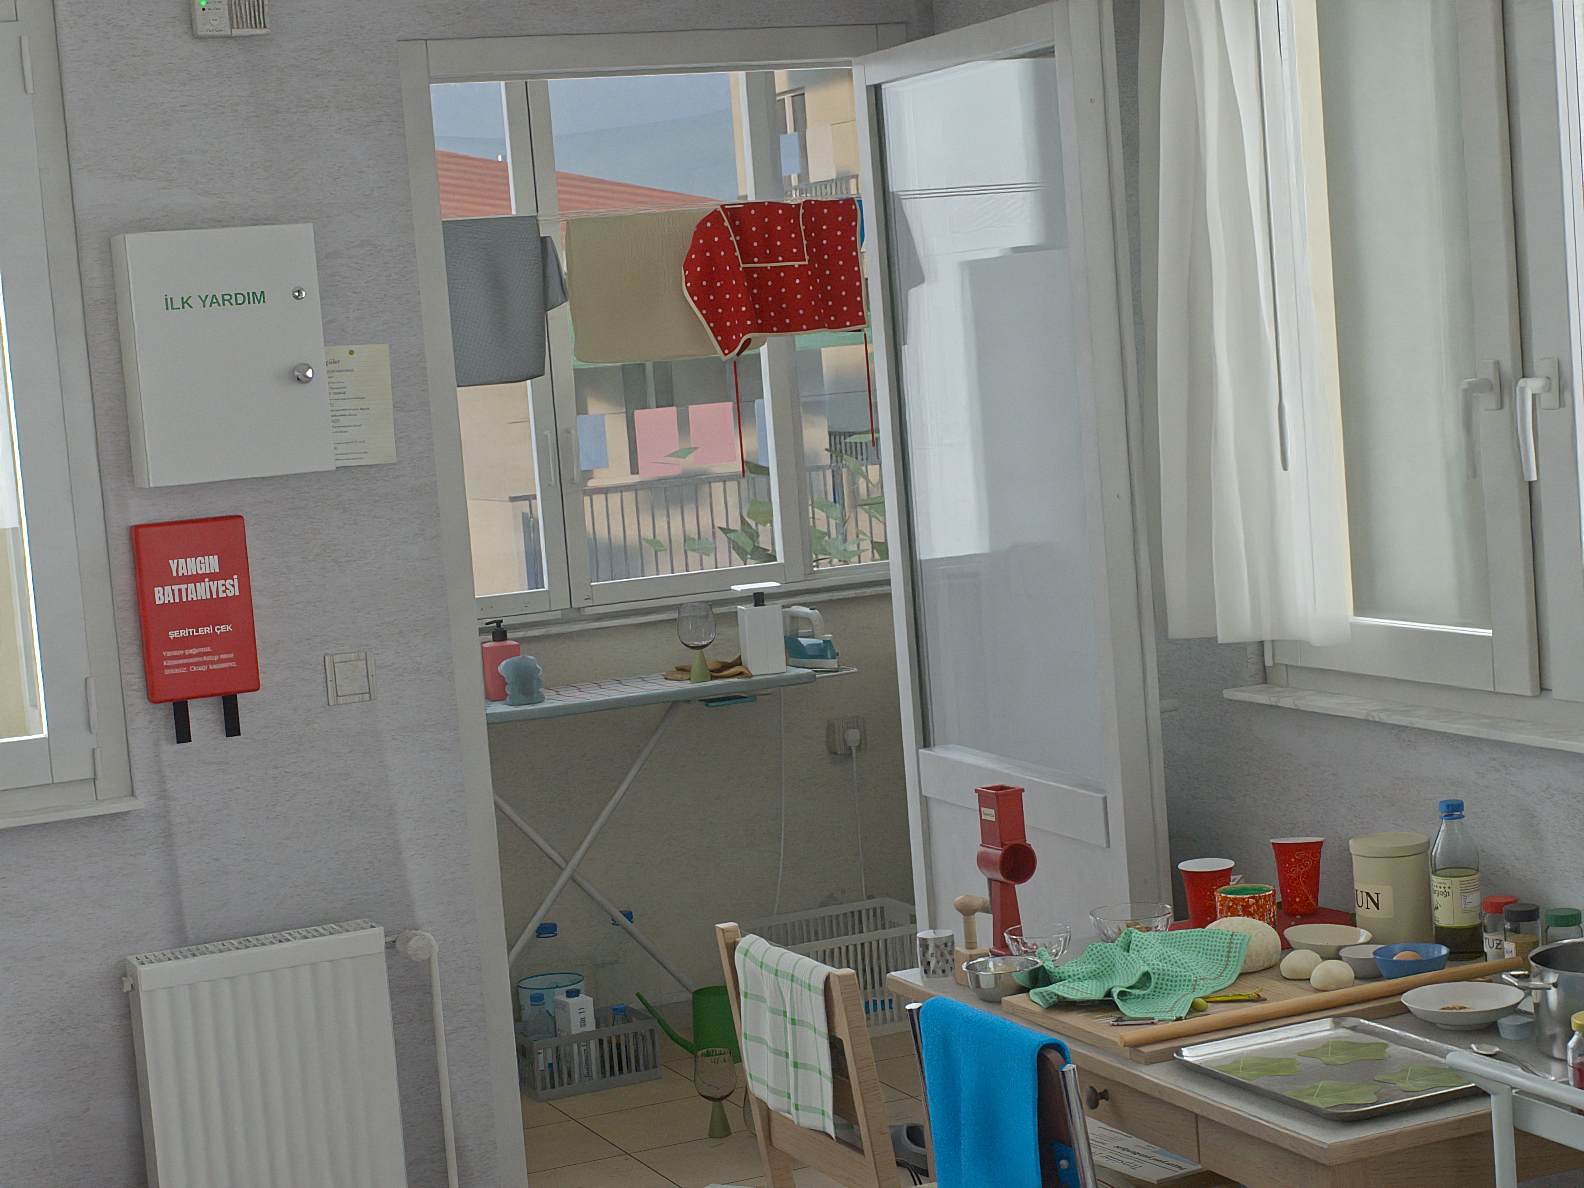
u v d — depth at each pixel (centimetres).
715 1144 608.7
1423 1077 339.3
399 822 494.0
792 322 663.6
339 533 487.2
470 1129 501.9
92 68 466.9
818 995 368.1
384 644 491.3
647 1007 672.1
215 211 476.0
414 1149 498.0
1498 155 387.1
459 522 498.7
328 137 483.0
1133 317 449.1
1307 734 441.9
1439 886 396.5
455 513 498.3
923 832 528.0
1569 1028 341.1
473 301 631.3
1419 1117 324.8
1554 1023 343.0
